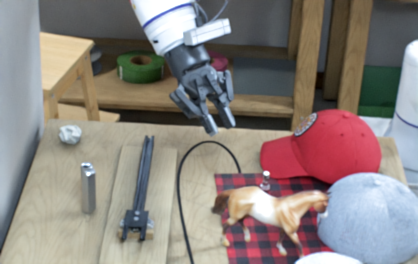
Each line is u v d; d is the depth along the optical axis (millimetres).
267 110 3499
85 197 1758
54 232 1726
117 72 3678
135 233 1692
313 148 1855
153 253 1665
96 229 1739
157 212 1772
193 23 1670
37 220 1756
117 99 3511
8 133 1770
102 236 1721
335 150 1840
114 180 1882
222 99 1689
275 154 1923
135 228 1669
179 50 1659
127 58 3686
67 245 1694
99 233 1729
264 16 3948
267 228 1758
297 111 3496
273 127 3803
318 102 4000
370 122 2469
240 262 1668
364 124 1889
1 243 1757
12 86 1784
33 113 2013
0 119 1696
